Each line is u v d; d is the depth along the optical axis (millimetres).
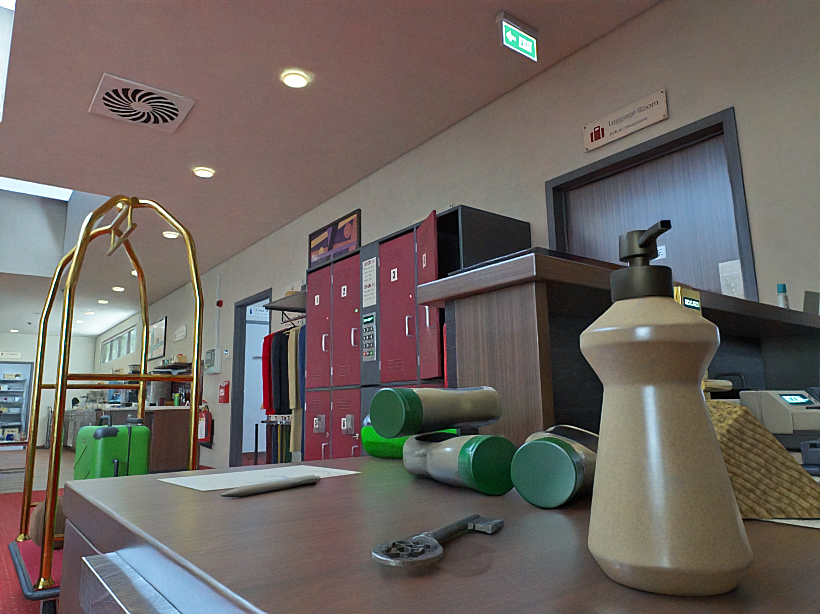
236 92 3490
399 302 3333
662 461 262
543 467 469
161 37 2961
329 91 3500
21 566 2336
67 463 9558
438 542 341
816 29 2226
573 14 2850
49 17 2794
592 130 3003
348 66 3246
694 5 2634
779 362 1827
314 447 3980
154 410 7276
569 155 3129
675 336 266
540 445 473
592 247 3062
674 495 256
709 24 2569
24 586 2065
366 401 3514
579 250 3127
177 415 7436
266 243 6398
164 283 8699
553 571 293
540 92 3340
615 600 248
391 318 3382
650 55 2791
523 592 261
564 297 1070
